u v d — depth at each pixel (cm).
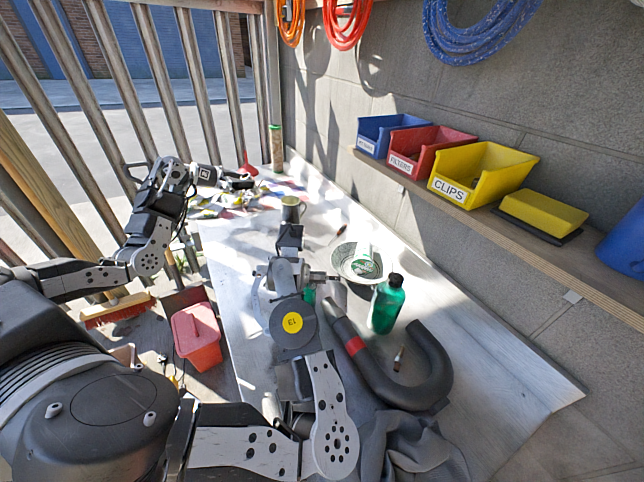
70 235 116.3
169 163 53.3
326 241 94.3
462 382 56.9
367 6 61.3
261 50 124.2
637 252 30.5
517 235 38.2
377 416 48.3
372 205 92.4
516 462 66.8
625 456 45.6
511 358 57.8
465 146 47.8
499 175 40.7
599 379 46.0
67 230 114.6
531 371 54.5
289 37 98.0
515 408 53.3
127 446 18.7
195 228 108.0
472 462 46.0
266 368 57.3
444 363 55.7
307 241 93.8
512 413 52.5
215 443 22.9
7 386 20.9
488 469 45.3
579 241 37.7
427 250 74.6
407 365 59.3
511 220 40.6
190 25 107.4
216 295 72.5
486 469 45.3
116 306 139.6
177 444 21.5
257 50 123.4
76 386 21.7
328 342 62.9
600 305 30.1
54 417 18.7
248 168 133.4
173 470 20.8
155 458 21.0
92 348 26.9
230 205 107.0
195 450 22.0
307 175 131.5
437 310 72.1
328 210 111.5
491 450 47.5
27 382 21.2
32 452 16.8
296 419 32.3
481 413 52.2
